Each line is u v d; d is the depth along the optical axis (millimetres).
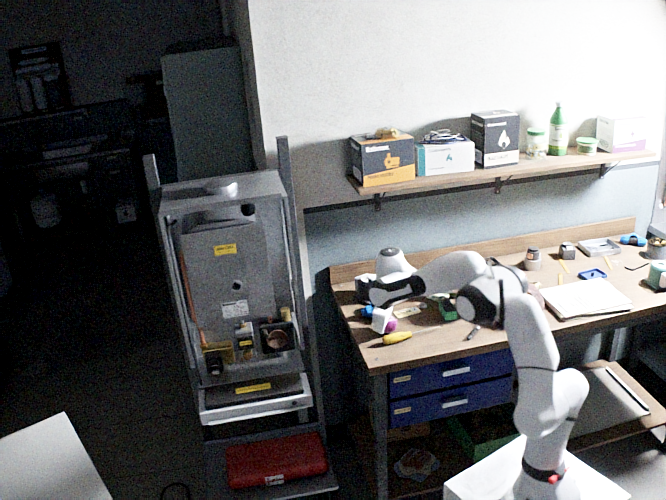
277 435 2475
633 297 2136
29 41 5069
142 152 5709
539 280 2328
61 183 5665
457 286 1588
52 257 5203
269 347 2185
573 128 2394
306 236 2362
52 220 5353
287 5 1992
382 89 2178
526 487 1540
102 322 4060
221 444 2446
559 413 1394
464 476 1690
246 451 2313
